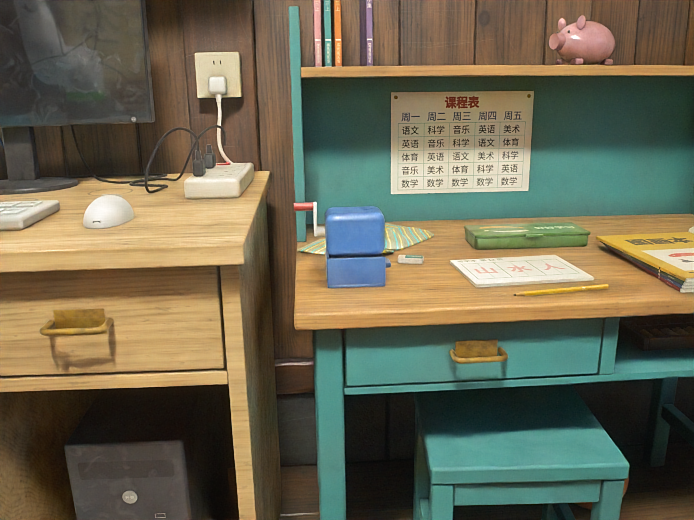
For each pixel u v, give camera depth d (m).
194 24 1.223
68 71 1.027
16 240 0.715
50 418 1.019
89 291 0.716
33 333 0.725
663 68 1.132
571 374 0.893
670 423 1.408
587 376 0.898
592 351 0.885
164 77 1.269
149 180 1.150
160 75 1.267
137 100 1.048
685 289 0.861
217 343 0.744
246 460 0.790
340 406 0.884
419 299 0.856
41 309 0.718
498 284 0.904
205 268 0.718
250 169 1.091
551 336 0.874
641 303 0.839
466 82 1.270
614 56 1.317
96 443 0.868
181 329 0.736
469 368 0.879
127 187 1.084
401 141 1.293
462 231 1.241
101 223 0.766
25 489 0.915
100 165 1.307
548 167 1.329
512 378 0.896
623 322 1.036
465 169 1.318
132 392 1.014
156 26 1.241
